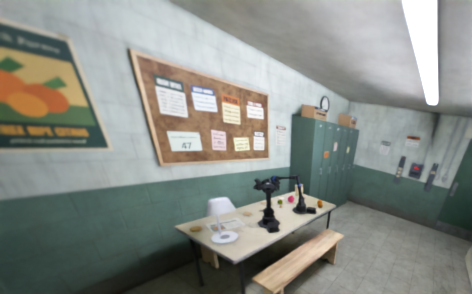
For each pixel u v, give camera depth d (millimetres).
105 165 1407
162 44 1464
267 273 1698
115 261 1631
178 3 1427
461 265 3227
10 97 1029
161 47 1465
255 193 2754
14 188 1124
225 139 2109
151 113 1524
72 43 1137
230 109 2053
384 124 4166
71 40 1131
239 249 1487
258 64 2180
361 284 2394
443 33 1151
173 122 1664
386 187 4619
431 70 1506
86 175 1344
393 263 2926
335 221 3889
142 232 1732
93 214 1433
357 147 4597
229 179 2322
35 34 1034
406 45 1379
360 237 3475
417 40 1114
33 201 1193
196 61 1679
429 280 2709
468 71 1605
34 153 1144
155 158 1645
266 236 1712
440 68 1655
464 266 3216
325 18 1240
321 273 2443
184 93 1666
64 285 1419
